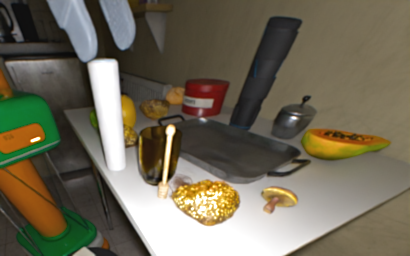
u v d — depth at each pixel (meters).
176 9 0.742
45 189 0.681
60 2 0.131
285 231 0.236
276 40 0.351
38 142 0.495
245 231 0.237
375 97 0.379
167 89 0.885
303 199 0.283
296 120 0.409
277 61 0.375
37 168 1.652
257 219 0.252
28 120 0.449
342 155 0.337
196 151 0.401
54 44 1.065
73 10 0.132
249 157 0.379
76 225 0.923
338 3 0.378
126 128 0.404
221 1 0.579
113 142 0.298
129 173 0.342
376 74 0.368
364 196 0.288
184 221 0.250
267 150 0.403
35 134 0.477
